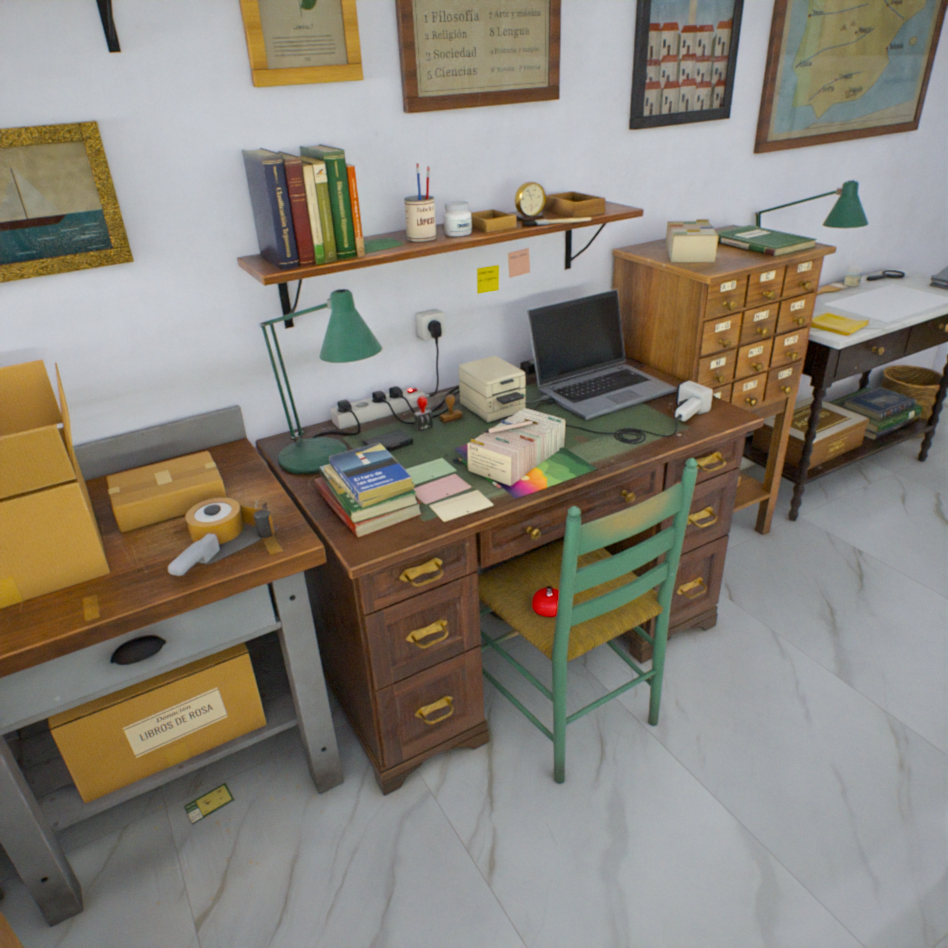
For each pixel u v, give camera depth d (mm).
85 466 1785
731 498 2117
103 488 1765
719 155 2432
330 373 2047
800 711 2074
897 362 3524
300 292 1909
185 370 1843
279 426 2036
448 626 1745
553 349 2168
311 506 1694
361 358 1571
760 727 2032
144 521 1604
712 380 2263
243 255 1799
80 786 1645
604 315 2235
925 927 1567
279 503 1673
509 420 1858
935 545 2702
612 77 2110
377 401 2060
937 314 2662
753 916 1601
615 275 2389
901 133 2849
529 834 1787
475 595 1745
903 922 1577
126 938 1615
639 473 1864
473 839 1782
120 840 1818
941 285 2881
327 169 1629
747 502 2661
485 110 1959
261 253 1773
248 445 1927
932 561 2623
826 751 1956
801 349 2426
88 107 1522
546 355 2160
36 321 1634
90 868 1758
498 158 2035
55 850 1589
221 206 1729
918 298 2780
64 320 1661
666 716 2078
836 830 1763
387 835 1800
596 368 2256
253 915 1647
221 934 1614
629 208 2096
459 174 1997
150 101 1572
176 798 1914
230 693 1749
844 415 2976
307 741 1805
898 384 3308
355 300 1995
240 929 1622
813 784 1873
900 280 2985
